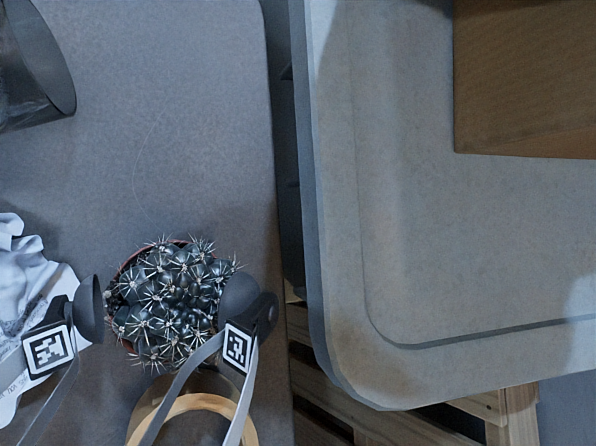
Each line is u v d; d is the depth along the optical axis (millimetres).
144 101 318
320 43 290
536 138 269
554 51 249
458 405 585
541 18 258
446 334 330
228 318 185
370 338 296
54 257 297
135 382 312
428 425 631
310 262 310
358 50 312
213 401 282
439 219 331
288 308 945
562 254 369
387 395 300
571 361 352
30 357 179
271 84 538
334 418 1114
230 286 205
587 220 378
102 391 305
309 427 902
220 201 334
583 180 378
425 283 325
